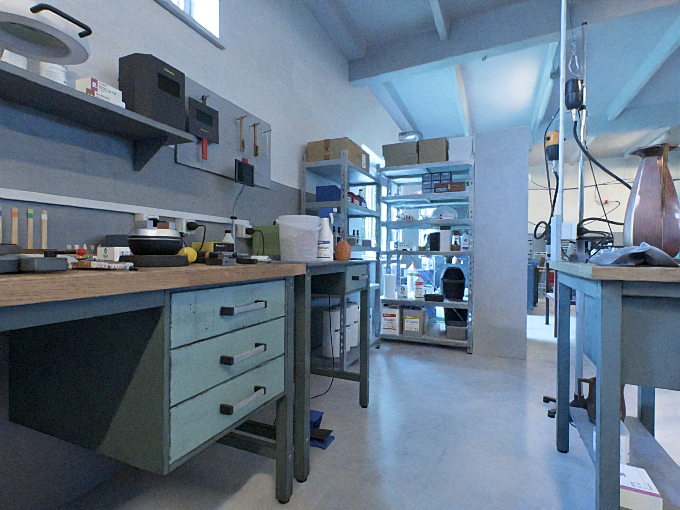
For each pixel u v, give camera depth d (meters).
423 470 1.447
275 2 2.365
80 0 1.268
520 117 5.350
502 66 3.881
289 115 2.536
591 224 7.719
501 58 3.722
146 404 0.800
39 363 0.969
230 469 1.443
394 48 3.338
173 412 0.801
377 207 3.446
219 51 1.895
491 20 2.999
